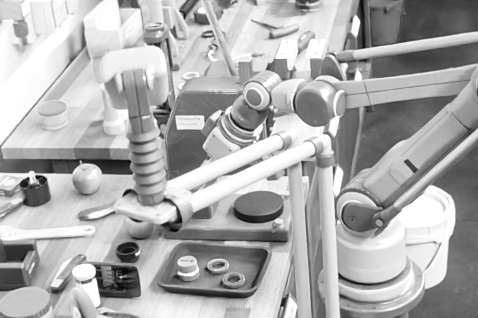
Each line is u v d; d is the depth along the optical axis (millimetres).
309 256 2232
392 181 1392
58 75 2743
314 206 2316
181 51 2589
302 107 1421
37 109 2282
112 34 2630
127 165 2208
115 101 991
